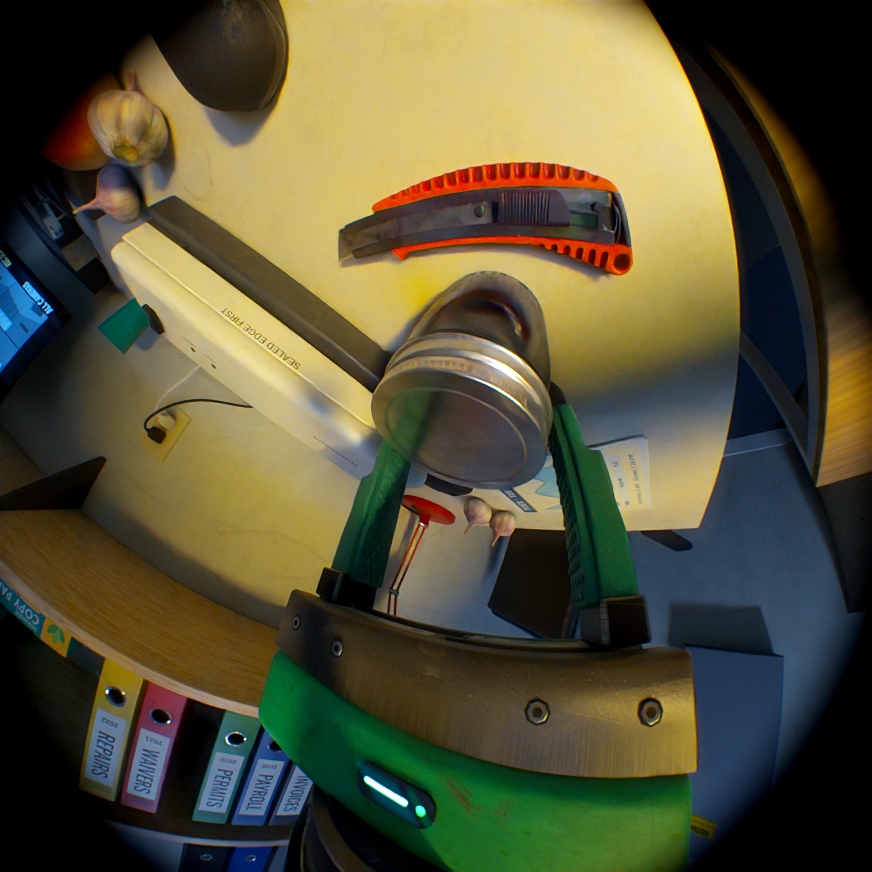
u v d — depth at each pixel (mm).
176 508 313
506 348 55
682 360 74
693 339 63
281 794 123
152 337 299
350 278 126
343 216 90
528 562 590
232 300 111
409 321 144
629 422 127
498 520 375
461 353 56
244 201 83
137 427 274
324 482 538
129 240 56
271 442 474
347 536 83
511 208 58
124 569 181
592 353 105
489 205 63
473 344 56
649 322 73
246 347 116
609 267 61
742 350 169
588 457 59
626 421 128
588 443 166
